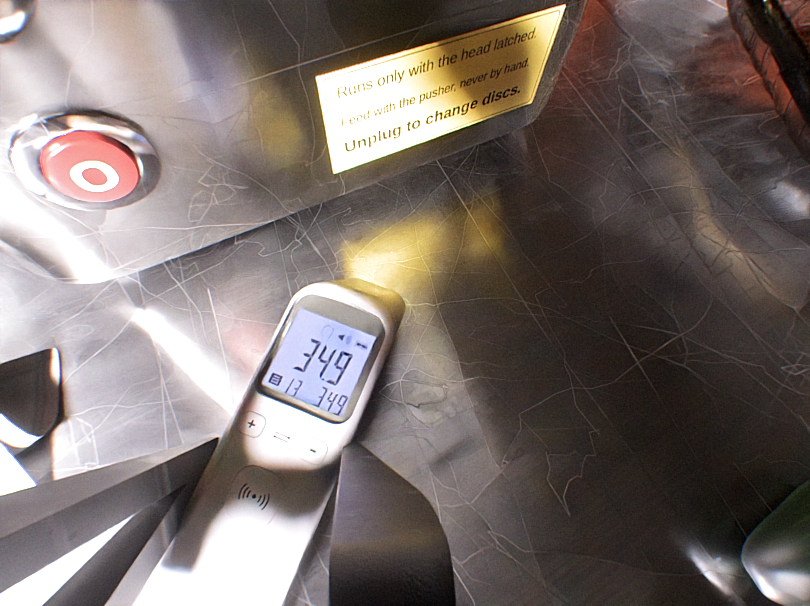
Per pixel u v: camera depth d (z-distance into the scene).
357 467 0.104
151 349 0.166
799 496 0.136
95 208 0.127
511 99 0.182
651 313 0.183
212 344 0.168
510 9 0.143
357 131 0.154
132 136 0.114
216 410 0.156
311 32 0.117
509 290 0.185
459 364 0.168
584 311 0.182
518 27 0.151
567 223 0.203
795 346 0.179
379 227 0.197
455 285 0.185
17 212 0.120
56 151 0.106
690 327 0.181
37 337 0.166
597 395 0.165
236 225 0.164
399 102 0.153
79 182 0.114
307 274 0.184
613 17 0.284
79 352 0.164
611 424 0.160
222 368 0.163
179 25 0.101
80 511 0.083
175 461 0.113
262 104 0.128
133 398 0.157
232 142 0.134
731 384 0.170
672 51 0.270
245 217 0.163
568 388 0.166
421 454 0.152
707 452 0.157
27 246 0.133
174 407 0.156
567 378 0.168
